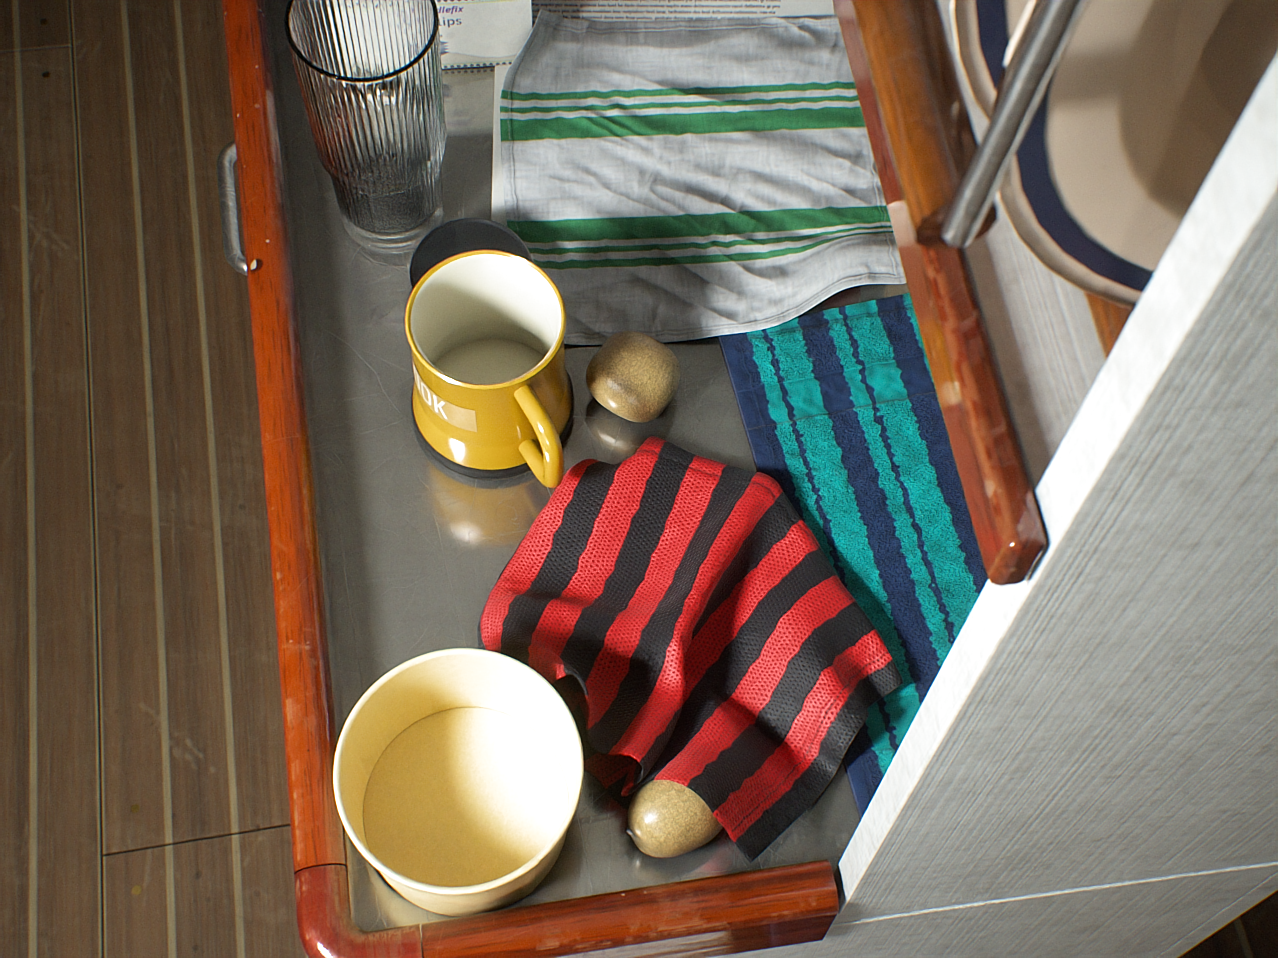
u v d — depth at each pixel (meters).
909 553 0.928
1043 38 0.310
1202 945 1.749
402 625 0.908
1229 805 0.763
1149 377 0.394
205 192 2.114
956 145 0.365
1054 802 0.715
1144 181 0.430
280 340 0.941
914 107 0.370
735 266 1.009
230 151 1.210
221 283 2.059
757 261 1.010
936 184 0.362
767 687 0.886
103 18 2.223
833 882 0.820
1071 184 0.423
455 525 0.934
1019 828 0.746
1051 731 0.625
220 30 2.220
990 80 0.443
